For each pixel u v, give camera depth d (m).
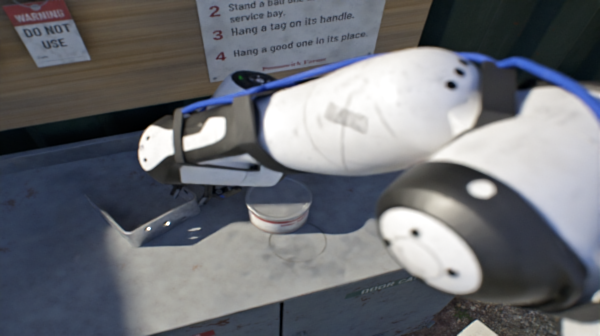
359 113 0.355
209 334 0.924
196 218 0.925
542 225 0.259
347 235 0.912
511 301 0.280
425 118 0.332
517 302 0.282
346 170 0.423
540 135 0.292
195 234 0.902
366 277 0.860
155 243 0.887
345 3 0.847
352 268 0.869
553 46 1.239
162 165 0.579
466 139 0.312
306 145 0.420
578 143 0.288
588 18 1.181
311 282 0.849
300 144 0.425
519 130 0.299
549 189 0.269
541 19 1.164
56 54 0.738
